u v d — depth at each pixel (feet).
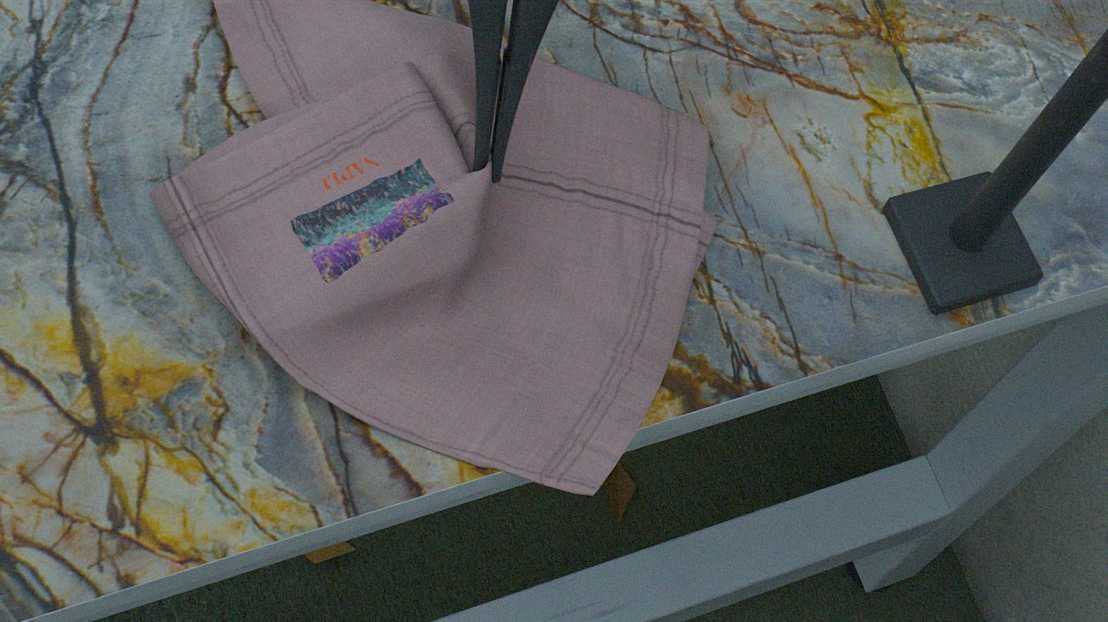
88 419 2.535
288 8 2.879
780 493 5.206
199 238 2.606
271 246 2.645
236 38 2.847
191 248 2.618
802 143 3.058
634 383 2.747
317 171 2.705
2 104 2.748
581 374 2.727
